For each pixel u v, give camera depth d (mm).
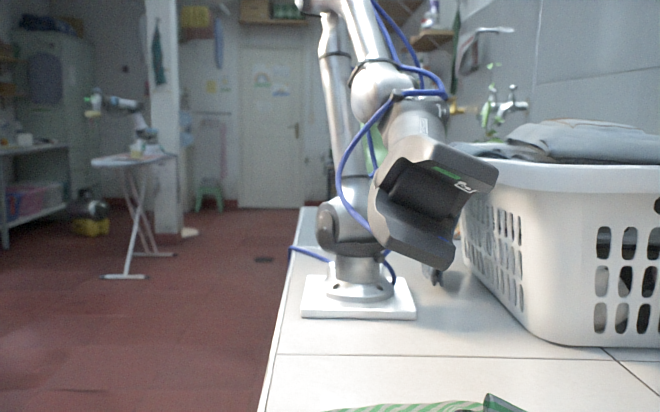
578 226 629
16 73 6007
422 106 648
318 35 6934
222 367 2706
